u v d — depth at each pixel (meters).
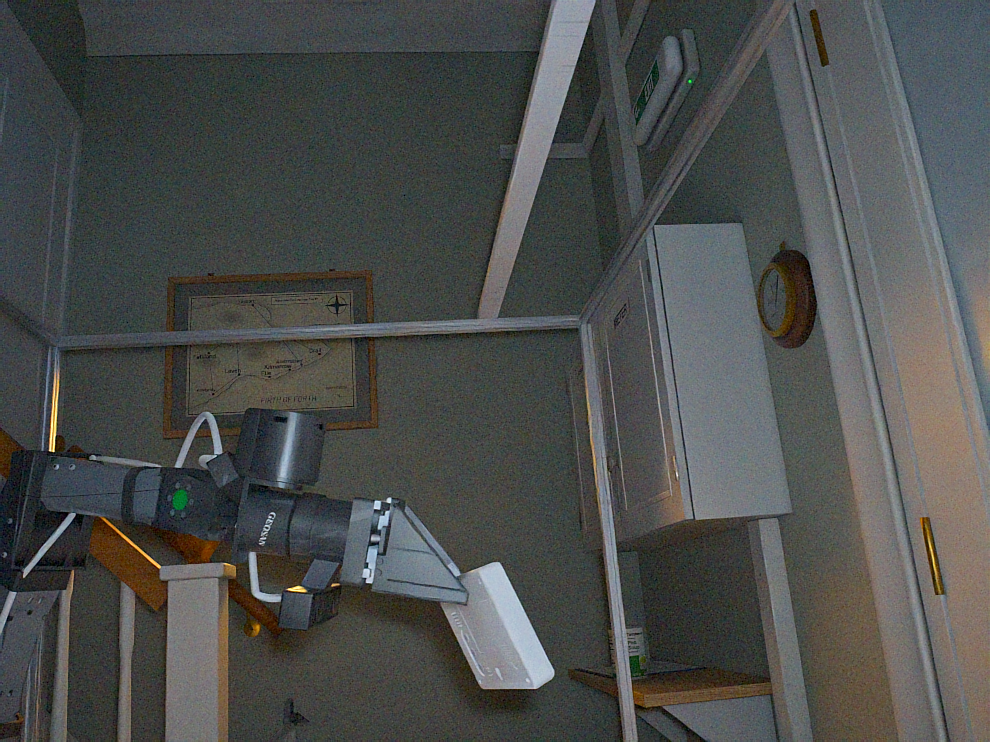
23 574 0.838
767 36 0.776
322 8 2.802
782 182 1.460
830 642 1.363
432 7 2.841
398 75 2.861
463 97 2.861
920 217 1.095
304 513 0.718
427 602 2.379
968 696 1.029
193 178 2.680
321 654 2.312
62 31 2.556
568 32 0.782
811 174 1.331
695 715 1.573
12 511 0.846
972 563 1.015
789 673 1.458
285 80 2.814
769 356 1.545
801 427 1.434
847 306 1.249
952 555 1.053
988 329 0.997
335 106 2.804
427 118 2.824
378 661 2.322
